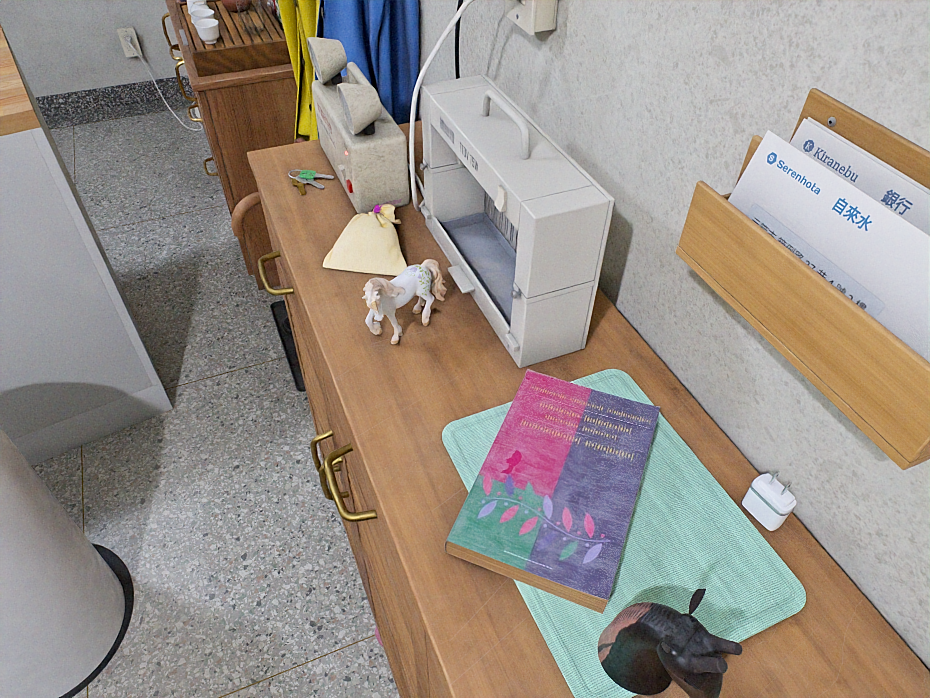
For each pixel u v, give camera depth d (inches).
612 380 28.67
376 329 30.31
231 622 60.63
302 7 58.30
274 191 39.04
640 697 19.95
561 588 21.44
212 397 79.31
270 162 41.33
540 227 24.10
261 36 74.90
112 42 124.07
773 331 19.10
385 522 24.30
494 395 28.23
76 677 55.44
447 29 30.73
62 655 52.93
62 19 118.72
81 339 66.22
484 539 22.37
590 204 24.38
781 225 19.30
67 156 117.84
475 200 35.65
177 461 72.85
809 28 19.47
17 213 55.95
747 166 20.19
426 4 47.00
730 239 19.72
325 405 39.74
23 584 46.90
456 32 33.60
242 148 78.61
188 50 77.74
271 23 77.68
